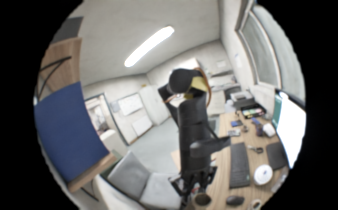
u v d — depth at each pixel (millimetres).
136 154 2028
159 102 3774
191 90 204
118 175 466
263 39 562
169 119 3958
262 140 353
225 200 164
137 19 676
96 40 631
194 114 161
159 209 502
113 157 225
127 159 654
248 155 350
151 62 2804
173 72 189
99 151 213
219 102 2215
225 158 458
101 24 422
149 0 380
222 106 2202
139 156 1911
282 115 165
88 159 162
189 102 171
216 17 807
